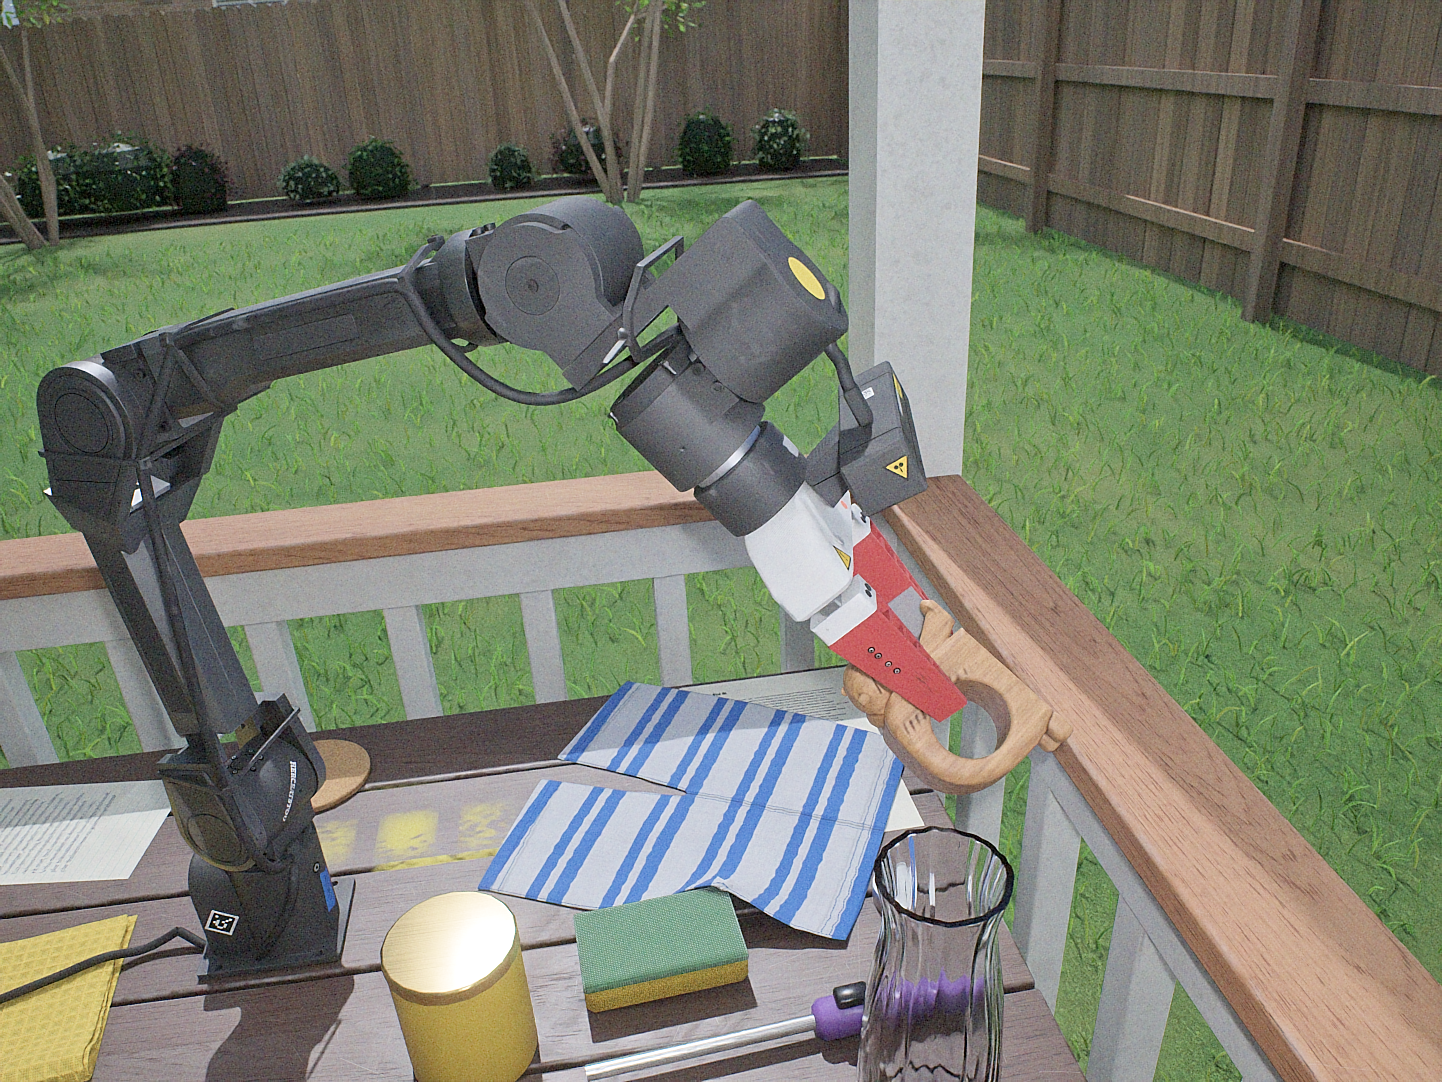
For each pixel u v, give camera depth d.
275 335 0.509
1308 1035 0.437
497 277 0.456
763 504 0.492
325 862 0.747
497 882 0.791
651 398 0.472
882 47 0.830
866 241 0.927
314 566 0.974
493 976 0.594
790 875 0.784
